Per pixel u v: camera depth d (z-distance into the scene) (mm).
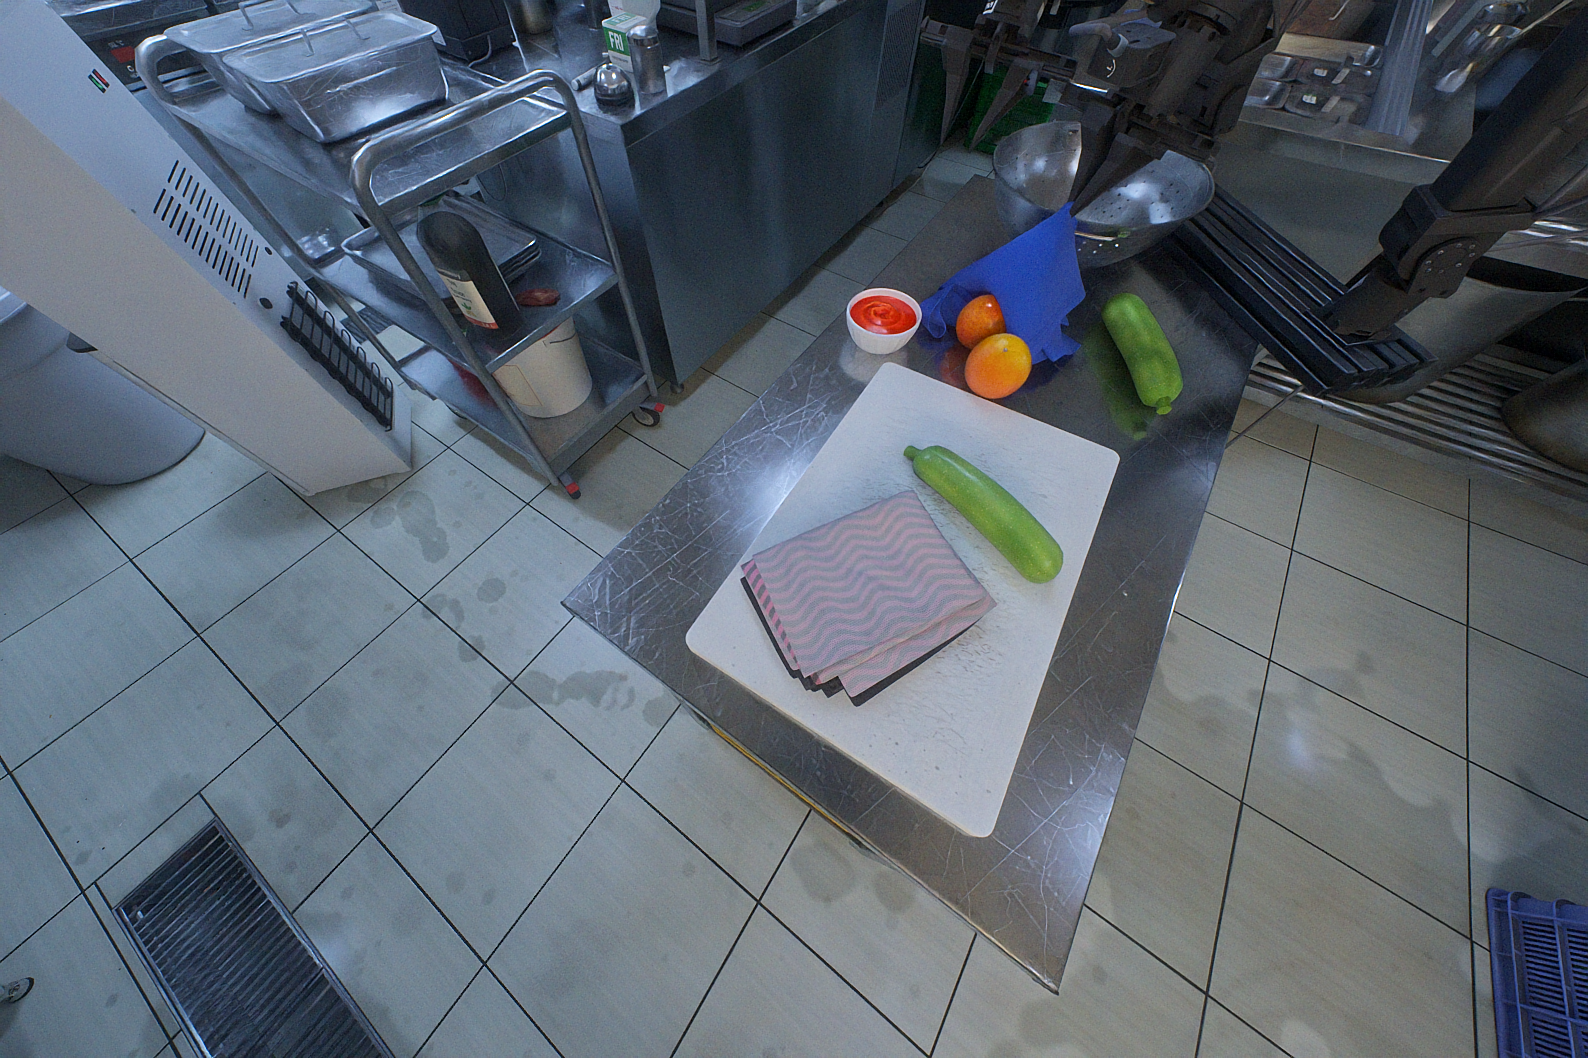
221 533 1528
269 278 1258
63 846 1129
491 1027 968
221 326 1139
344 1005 997
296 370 1268
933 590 456
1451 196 504
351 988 1000
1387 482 1589
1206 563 1450
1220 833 1117
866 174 2013
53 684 1306
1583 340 1492
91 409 1436
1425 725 1229
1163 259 781
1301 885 1071
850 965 1007
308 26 873
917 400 615
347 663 1323
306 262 1269
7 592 1437
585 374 1460
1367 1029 964
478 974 1007
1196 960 1010
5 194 885
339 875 1092
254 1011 1072
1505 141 463
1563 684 1279
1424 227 519
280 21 965
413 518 1549
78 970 1024
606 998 986
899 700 435
